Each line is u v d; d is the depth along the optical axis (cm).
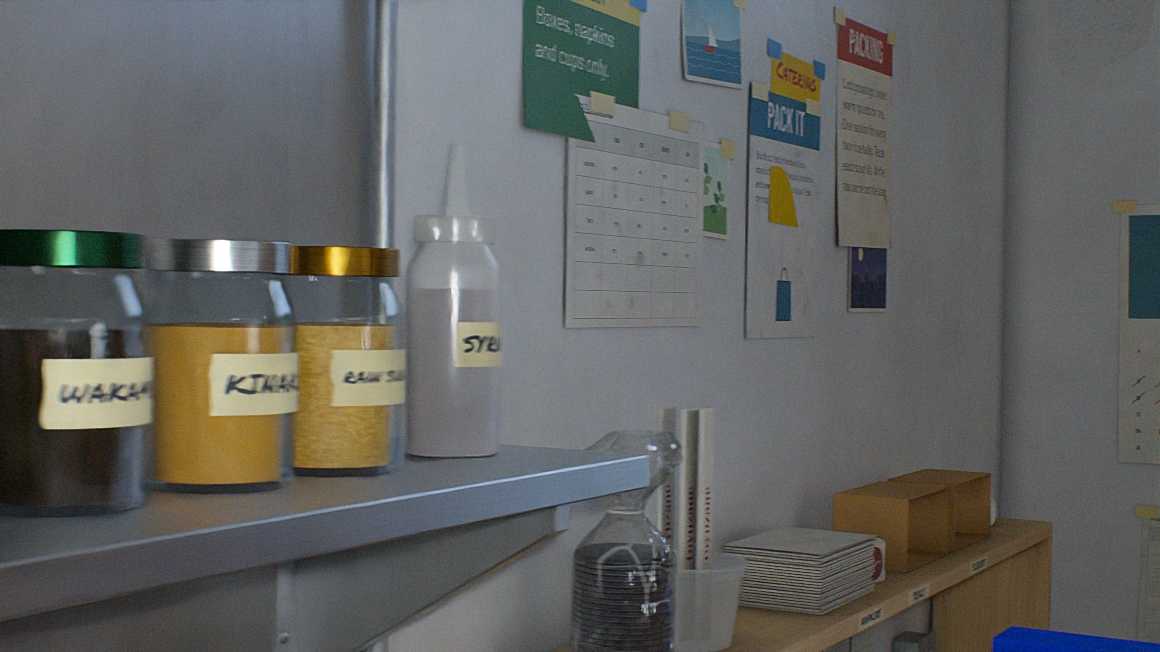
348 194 113.9
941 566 188.1
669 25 158.5
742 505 176.5
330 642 108.1
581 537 145.3
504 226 133.0
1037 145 266.1
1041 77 265.7
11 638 88.7
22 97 88.5
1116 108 259.7
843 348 202.9
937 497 197.2
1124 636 259.5
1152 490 257.2
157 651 98.4
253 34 104.8
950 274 242.1
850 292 203.9
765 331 180.4
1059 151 264.3
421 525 81.4
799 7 187.8
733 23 171.4
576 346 143.8
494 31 131.0
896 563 183.3
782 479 186.3
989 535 212.9
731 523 174.0
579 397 144.5
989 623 231.6
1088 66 261.8
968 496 214.5
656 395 157.8
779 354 184.7
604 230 147.3
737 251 173.9
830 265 198.3
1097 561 261.6
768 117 179.9
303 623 109.3
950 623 234.5
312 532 73.9
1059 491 264.6
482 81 129.6
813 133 191.8
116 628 95.5
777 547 161.0
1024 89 267.1
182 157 99.4
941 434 239.8
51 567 60.5
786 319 185.7
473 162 128.7
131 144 95.7
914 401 228.3
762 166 178.7
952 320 243.5
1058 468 264.7
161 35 97.6
